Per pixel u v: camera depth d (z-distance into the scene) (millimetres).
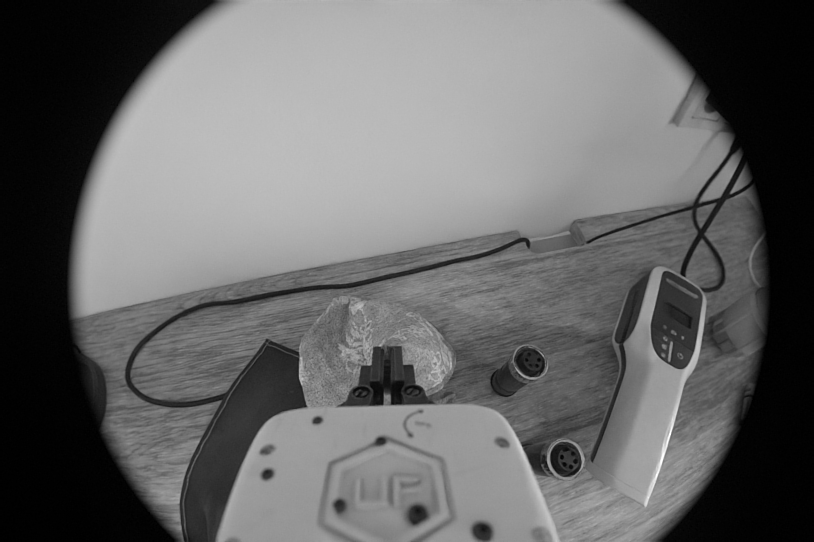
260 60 155
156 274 275
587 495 229
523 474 94
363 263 335
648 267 346
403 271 326
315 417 113
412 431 109
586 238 364
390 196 273
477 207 315
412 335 221
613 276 338
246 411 251
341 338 281
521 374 208
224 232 257
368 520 77
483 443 106
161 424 243
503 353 289
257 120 185
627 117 253
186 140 180
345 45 161
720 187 398
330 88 180
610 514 220
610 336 301
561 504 226
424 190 277
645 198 377
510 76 200
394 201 279
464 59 184
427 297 317
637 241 366
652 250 360
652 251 359
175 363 272
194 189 213
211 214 237
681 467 236
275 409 253
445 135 232
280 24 142
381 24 156
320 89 179
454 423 114
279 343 287
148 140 170
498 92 210
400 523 77
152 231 232
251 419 249
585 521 219
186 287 304
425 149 239
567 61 197
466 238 358
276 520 74
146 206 210
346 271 330
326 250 314
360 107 196
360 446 101
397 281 325
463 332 299
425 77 189
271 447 102
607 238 366
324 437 105
